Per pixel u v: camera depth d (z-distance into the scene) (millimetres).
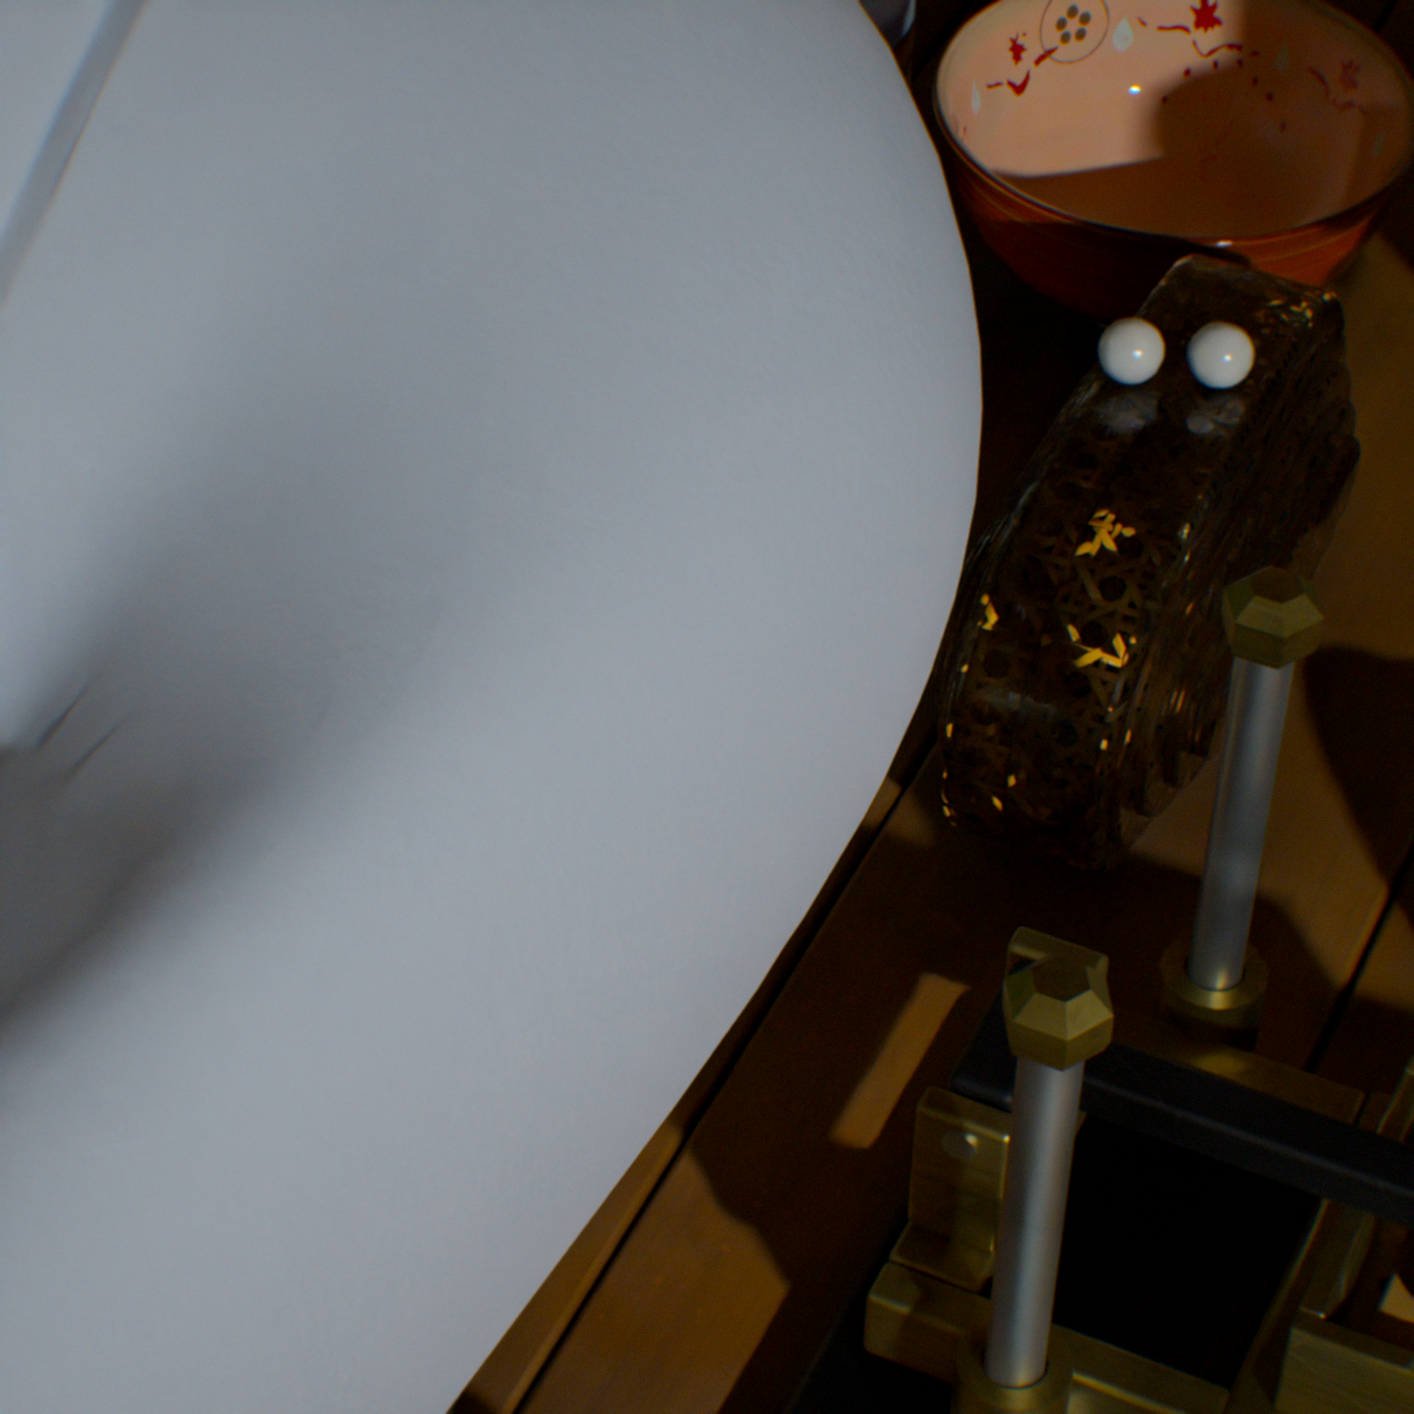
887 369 136
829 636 132
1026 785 918
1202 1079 789
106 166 123
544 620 119
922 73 1245
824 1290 872
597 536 121
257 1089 110
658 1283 873
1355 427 1111
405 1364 124
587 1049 126
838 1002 939
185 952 110
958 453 145
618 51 132
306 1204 112
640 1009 129
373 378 122
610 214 128
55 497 122
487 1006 118
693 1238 883
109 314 123
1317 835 985
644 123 131
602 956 124
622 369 125
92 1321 106
